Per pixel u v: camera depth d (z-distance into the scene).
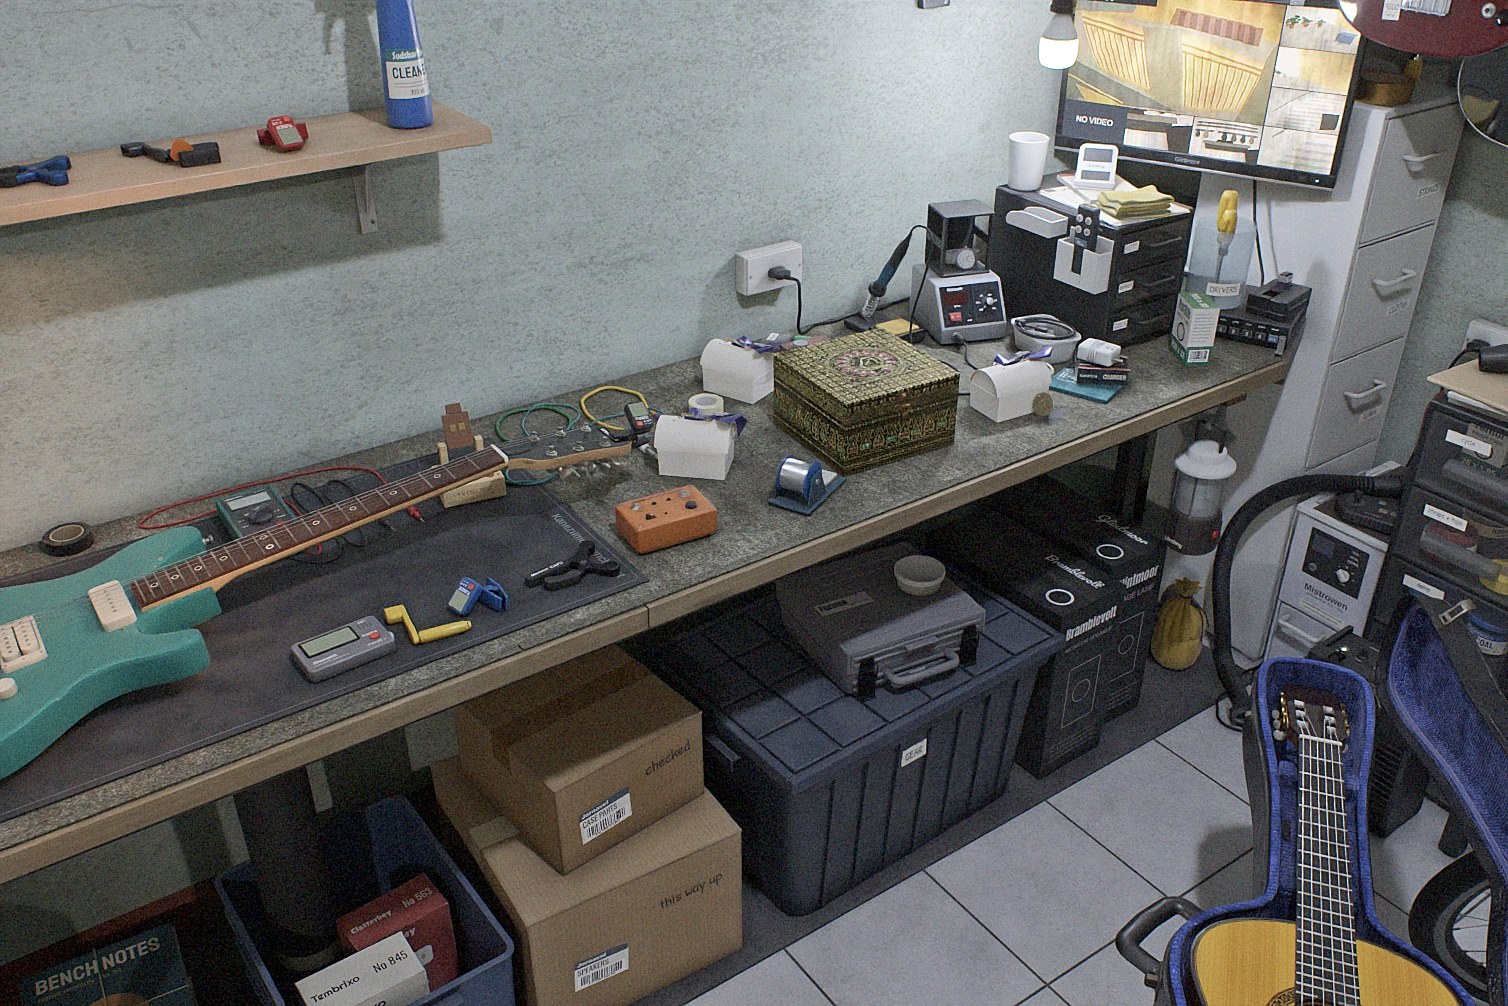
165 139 1.653
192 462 1.854
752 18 2.076
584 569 1.682
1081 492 3.149
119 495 1.814
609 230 2.088
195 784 1.370
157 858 2.093
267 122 1.593
